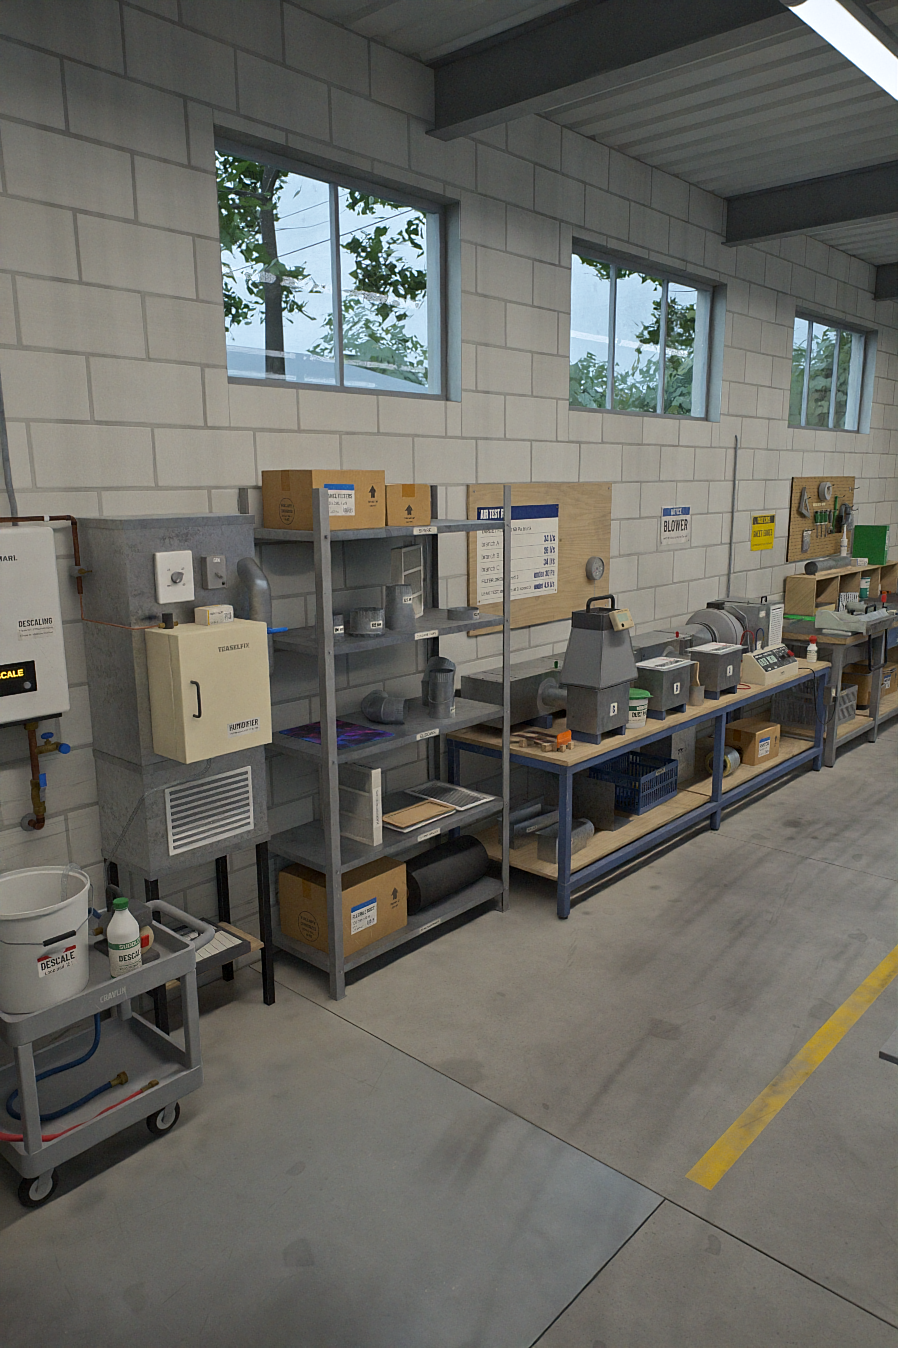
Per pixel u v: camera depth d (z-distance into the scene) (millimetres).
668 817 4699
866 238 6493
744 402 6050
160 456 3090
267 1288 2201
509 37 3469
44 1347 2060
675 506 5575
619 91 4007
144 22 2864
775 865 4557
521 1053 3084
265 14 3161
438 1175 2550
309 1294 2184
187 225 3052
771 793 5589
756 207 5445
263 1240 2339
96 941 2747
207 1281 2222
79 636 2968
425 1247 2313
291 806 3704
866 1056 3060
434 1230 2365
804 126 4403
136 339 2976
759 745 5512
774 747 5658
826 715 6201
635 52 3175
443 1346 2052
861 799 5477
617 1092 2887
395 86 3606
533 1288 2195
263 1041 3160
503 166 4105
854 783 5761
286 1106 2833
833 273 6785
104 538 2787
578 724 4115
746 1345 2051
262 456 3385
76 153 2767
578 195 4517
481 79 3598
